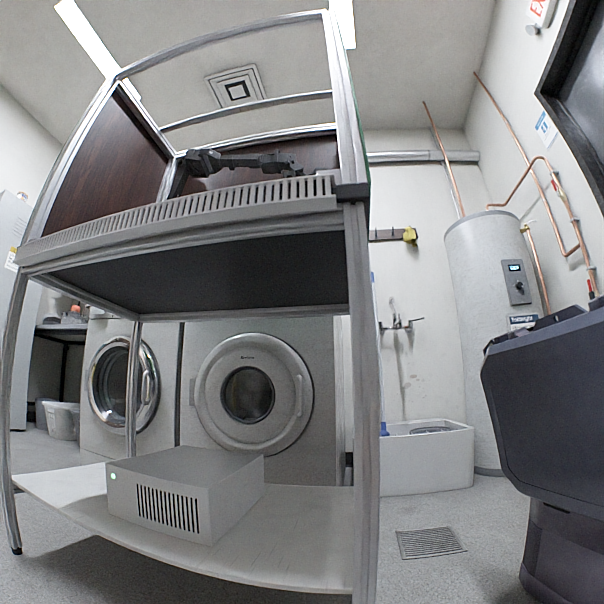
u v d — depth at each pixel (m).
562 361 0.313
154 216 0.438
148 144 1.149
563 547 0.290
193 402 1.142
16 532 0.346
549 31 0.822
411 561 0.589
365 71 1.935
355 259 0.409
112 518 0.417
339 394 1.312
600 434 0.238
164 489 0.439
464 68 1.765
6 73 1.198
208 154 0.840
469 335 1.487
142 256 0.586
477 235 1.502
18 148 1.699
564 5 0.613
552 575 0.280
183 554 0.353
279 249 0.583
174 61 1.721
